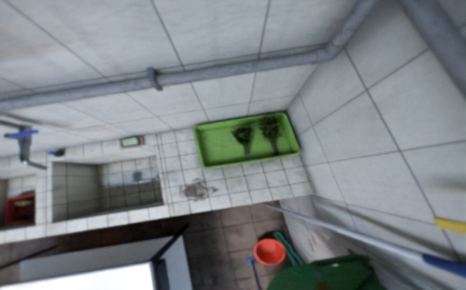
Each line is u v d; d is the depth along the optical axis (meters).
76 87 0.397
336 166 0.524
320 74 0.479
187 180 0.743
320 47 0.392
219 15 0.277
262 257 1.319
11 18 0.235
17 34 0.257
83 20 0.252
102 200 0.989
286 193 0.715
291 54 0.400
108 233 1.467
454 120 0.232
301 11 0.293
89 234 1.470
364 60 0.337
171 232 1.451
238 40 0.334
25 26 0.248
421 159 0.285
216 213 1.477
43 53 0.296
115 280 0.757
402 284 0.343
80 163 0.932
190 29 0.294
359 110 0.382
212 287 1.342
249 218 1.458
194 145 0.781
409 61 0.264
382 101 0.324
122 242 1.445
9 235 0.712
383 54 0.299
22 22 0.242
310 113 0.587
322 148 0.573
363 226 0.476
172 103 0.545
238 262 1.379
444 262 0.268
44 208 0.734
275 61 0.369
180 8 0.257
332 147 0.517
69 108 0.480
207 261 1.388
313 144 0.626
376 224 0.426
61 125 0.576
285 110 0.774
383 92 0.317
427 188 0.288
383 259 0.435
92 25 0.261
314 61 0.381
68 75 0.356
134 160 1.041
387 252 0.415
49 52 0.296
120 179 1.015
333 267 0.537
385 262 0.431
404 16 0.255
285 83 0.531
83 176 0.930
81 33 0.271
